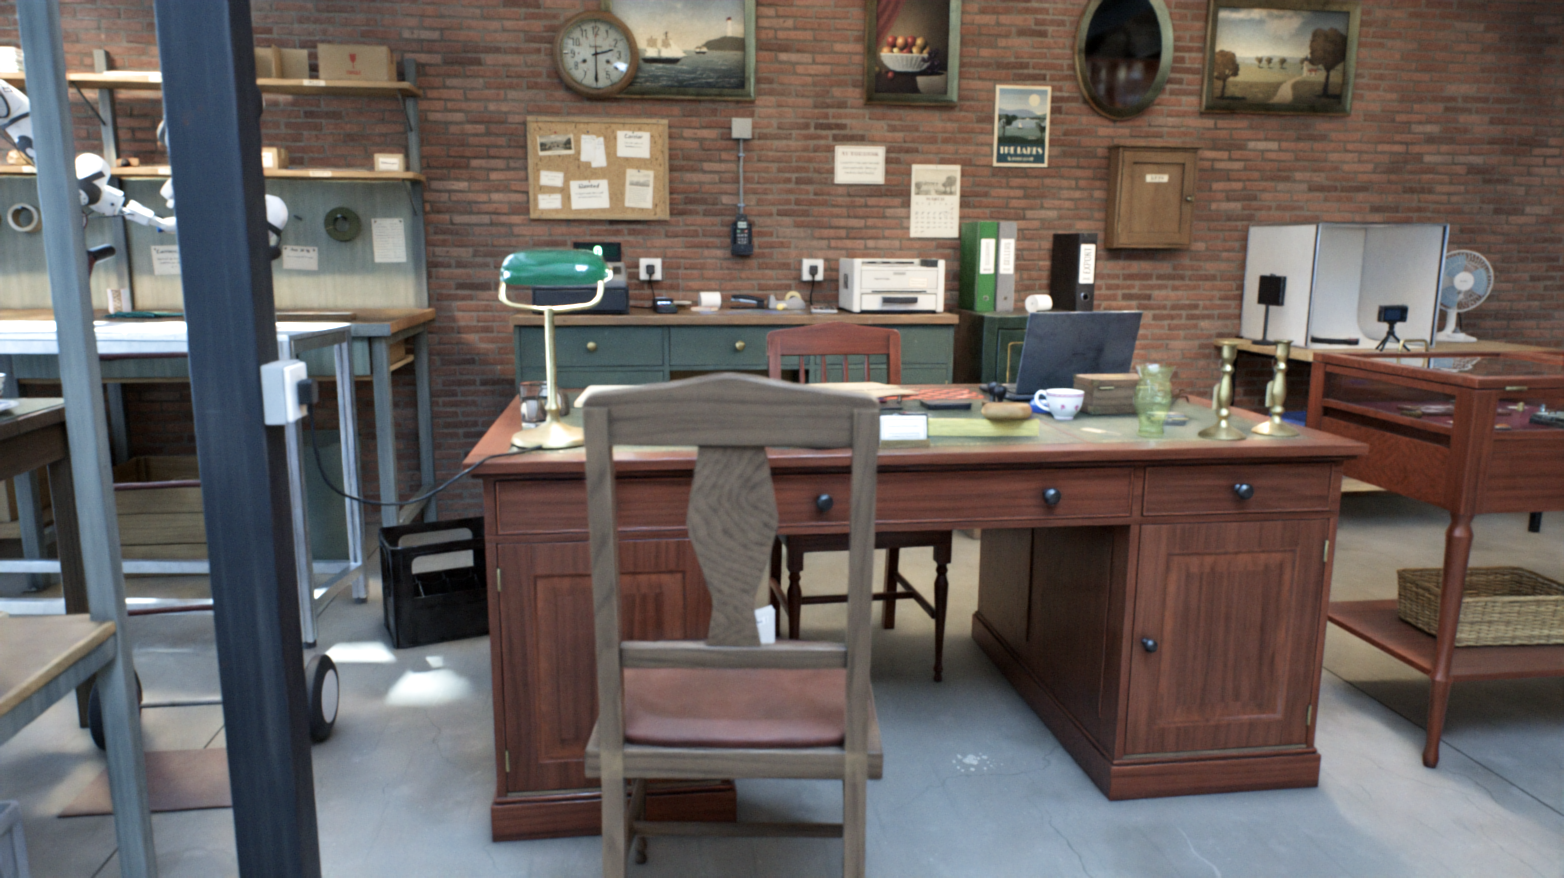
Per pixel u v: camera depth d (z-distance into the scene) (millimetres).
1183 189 4540
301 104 4106
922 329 4112
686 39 4245
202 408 1605
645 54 4234
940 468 2060
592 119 4243
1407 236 4496
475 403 4405
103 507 1671
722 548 1472
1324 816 2199
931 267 4117
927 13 4353
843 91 4374
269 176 3889
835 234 4477
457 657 3011
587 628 2041
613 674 1522
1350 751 2484
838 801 2245
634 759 1553
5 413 2242
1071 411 2427
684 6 4221
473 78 4176
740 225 4371
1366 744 2520
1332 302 4788
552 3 4162
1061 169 4559
